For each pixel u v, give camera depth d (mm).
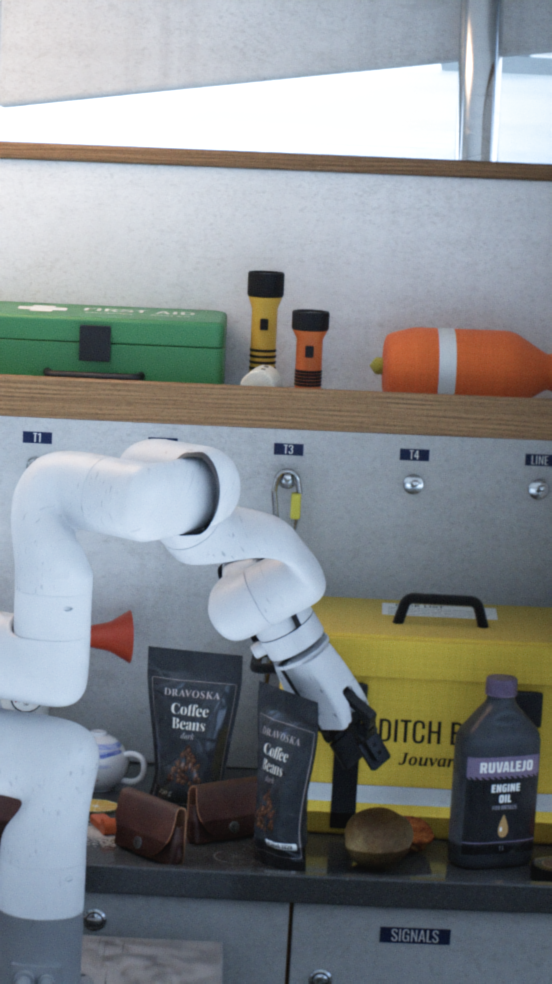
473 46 3806
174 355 3634
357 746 3413
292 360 3794
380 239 3770
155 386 3572
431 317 3770
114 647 3765
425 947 3302
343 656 3498
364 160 3754
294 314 3620
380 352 3781
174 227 3797
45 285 3821
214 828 3472
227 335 3801
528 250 3750
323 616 3599
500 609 3669
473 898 3279
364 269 3775
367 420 3548
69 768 3030
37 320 3649
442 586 3796
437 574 3796
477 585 3791
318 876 3297
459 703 3491
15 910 3059
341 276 3779
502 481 3777
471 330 3642
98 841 3472
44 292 3822
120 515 3015
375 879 3290
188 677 3598
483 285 3760
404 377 3611
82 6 3971
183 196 3793
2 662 3052
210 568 3827
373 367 3652
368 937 3308
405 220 3764
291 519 3810
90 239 3810
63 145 3796
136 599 3841
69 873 3055
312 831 3530
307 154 3765
